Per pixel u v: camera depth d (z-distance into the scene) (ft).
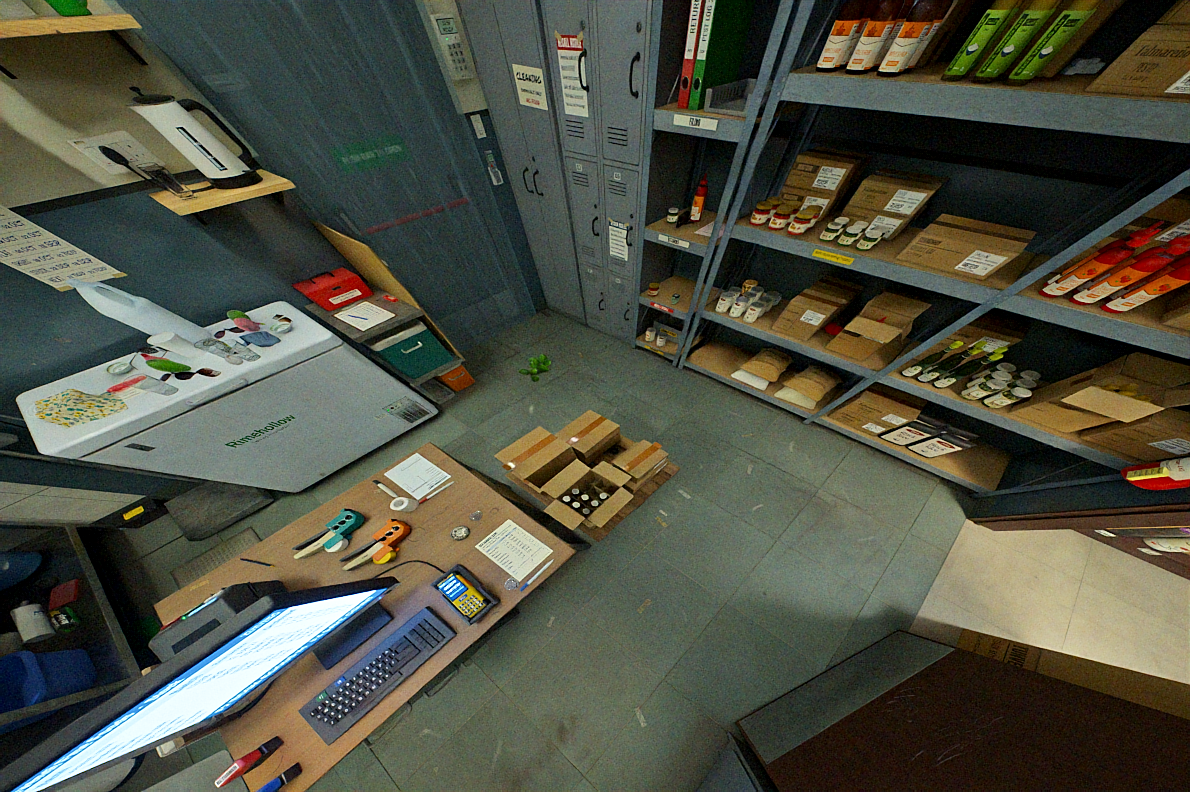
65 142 2.885
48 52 2.585
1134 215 2.304
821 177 3.586
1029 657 3.584
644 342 7.332
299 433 4.767
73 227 3.210
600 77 3.553
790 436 6.233
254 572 2.686
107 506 5.166
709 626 4.463
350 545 2.797
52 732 3.498
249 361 3.820
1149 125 2.012
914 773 2.501
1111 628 4.353
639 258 5.297
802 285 5.223
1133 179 2.786
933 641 3.866
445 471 3.197
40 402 3.259
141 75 2.896
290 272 4.586
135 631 4.566
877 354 4.730
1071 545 4.975
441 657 2.323
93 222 3.264
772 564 4.909
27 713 3.068
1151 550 4.563
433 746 3.824
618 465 4.515
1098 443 3.770
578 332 8.167
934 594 4.630
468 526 2.872
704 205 5.065
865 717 3.190
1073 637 4.304
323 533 2.780
